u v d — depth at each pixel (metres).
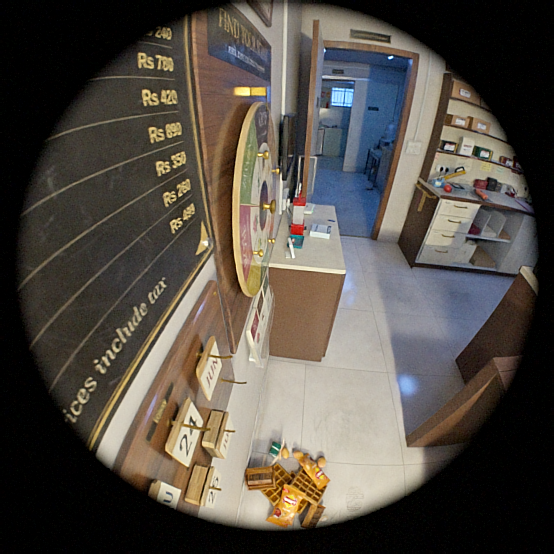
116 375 0.177
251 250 0.558
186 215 0.278
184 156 0.256
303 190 1.898
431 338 1.813
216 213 0.383
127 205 0.178
